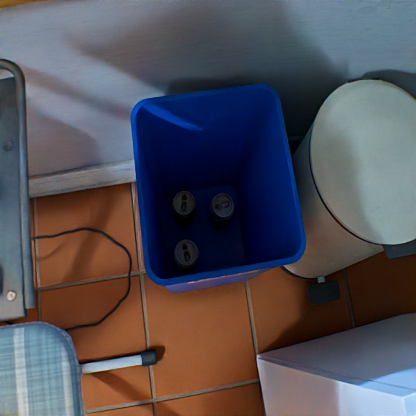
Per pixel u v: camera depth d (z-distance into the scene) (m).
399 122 0.742
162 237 1.188
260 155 0.944
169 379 1.109
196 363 1.123
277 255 0.890
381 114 0.744
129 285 1.154
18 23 0.588
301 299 1.178
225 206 1.099
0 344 0.274
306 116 1.064
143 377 1.106
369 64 0.871
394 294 1.196
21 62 0.671
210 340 1.139
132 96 0.838
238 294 1.171
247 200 1.112
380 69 0.897
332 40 0.771
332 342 0.945
